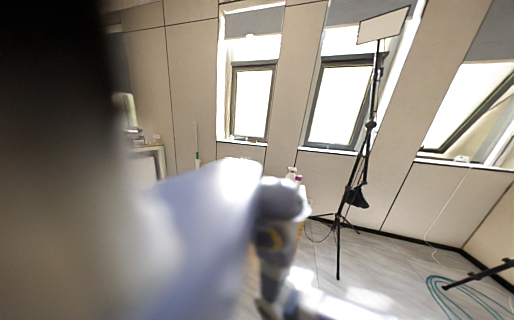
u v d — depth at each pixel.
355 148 1.358
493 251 0.995
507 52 0.871
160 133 1.773
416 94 0.989
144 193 0.053
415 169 1.110
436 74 0.934
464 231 1.130
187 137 1.668
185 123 1.621
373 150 1.157
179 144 1.733
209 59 1.339
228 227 0.104
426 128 1.023
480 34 0.882
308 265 0.969
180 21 1.319
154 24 1.401
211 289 0.067
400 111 1.039
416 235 1.241
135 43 1.522
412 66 0.956
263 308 0.289
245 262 0.119
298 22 1.068
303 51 1.109
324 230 1.333
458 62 0.891
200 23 1.273
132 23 1.467
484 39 0.883
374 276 0.926
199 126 1.578
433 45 0.902
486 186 1.016
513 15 0.828
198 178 0.194
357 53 1.161
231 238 0.096
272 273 0.256
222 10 1.253
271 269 0.247
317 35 1.057
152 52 1.492
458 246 1.171
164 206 0.123
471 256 1.093
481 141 1.182
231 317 0.087
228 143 1.531
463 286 0.902
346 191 1.057
